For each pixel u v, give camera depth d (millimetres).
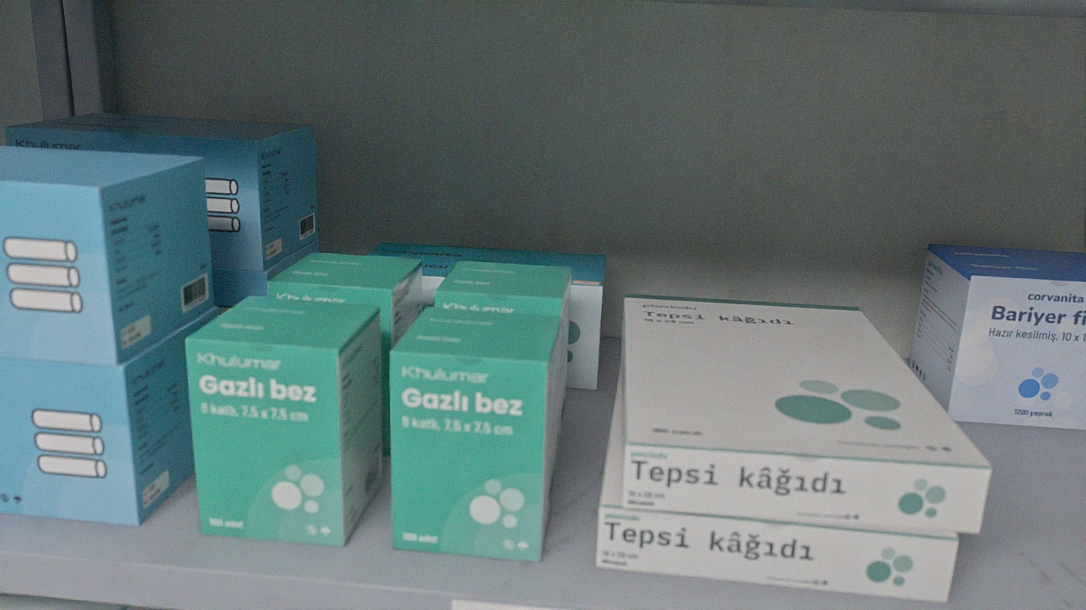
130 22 895
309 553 530
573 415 730
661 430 515
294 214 776
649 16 847
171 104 914
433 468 519
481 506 523
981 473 489
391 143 903
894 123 852
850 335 690
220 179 704
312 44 884
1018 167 852
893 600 507
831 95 850
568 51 862
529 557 529
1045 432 734
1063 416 739
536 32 860
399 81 886
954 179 860
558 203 904
